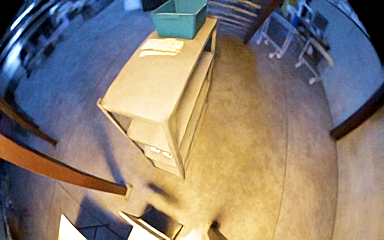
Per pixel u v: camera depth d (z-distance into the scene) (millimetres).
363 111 592
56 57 3369
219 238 925
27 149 330
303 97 1905
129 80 588
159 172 1687
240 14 1238
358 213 697
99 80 2217
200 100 1360
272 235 1415
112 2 4747
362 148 772
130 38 2558
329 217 1332
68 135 1949
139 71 599
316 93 1948
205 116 1839
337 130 1441
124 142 1814
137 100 550
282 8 3335
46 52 3345
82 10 3342
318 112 1819
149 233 725
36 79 3368
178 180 1653
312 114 1807
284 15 3373
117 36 2697
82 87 2242
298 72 2094
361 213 618
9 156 206
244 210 1524
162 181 1659
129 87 575
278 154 1661
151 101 543
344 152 1326
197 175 1655
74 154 1836
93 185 985
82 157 1809
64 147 1894
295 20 1902
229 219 1512
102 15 3876
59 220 1570
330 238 1228
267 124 1776
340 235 1012
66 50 3268
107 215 1583
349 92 1003
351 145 1107
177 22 550
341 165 1396
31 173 1847
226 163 1671
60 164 604
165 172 1683
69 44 3445
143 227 770
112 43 2605
